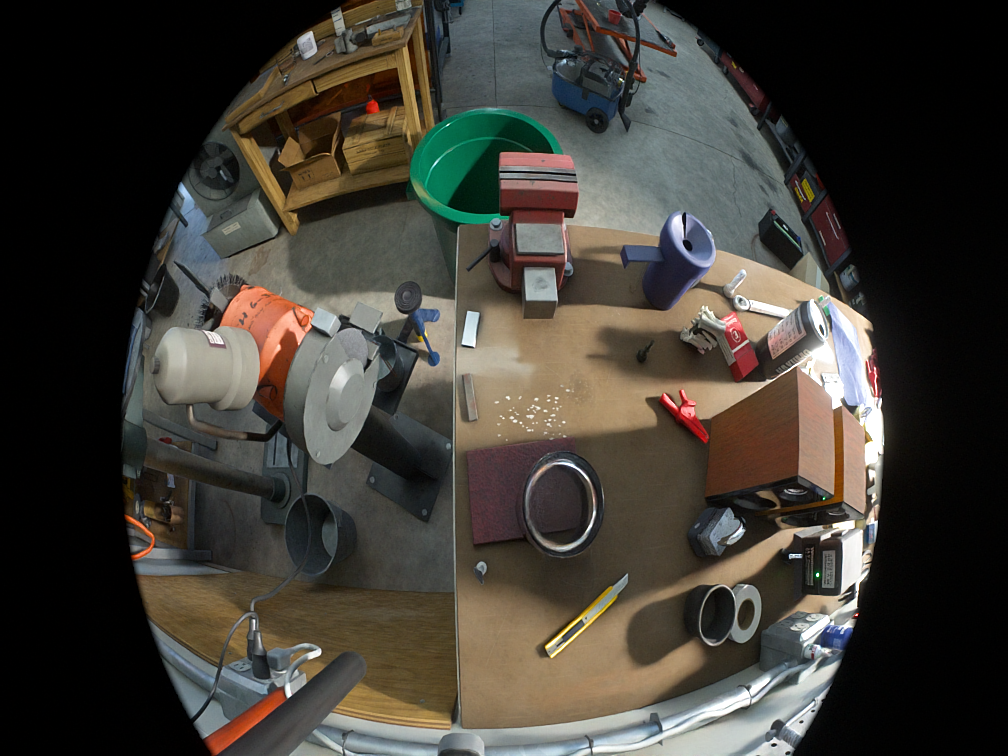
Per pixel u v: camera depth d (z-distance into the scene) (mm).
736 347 449
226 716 250
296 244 1605
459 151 1208
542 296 389
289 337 384
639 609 402
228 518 1320
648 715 356
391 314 1511
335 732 275
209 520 1313
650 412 450
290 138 1271
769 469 293
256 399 401
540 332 468
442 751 204
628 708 377
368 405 503
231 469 943
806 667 260
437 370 1462
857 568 282
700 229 376
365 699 403
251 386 337
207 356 252
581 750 269
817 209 1543
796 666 268
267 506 1293
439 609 998
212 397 280
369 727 352
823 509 275
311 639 607
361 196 1660
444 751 203
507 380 455
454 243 1155
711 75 2216
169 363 199
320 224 1627
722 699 283
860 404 465
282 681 311
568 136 1768
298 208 1544
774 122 2050
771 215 1534
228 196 1269
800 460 244
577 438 442
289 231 1577
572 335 468
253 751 115
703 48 2450
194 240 1681
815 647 253
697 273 375
